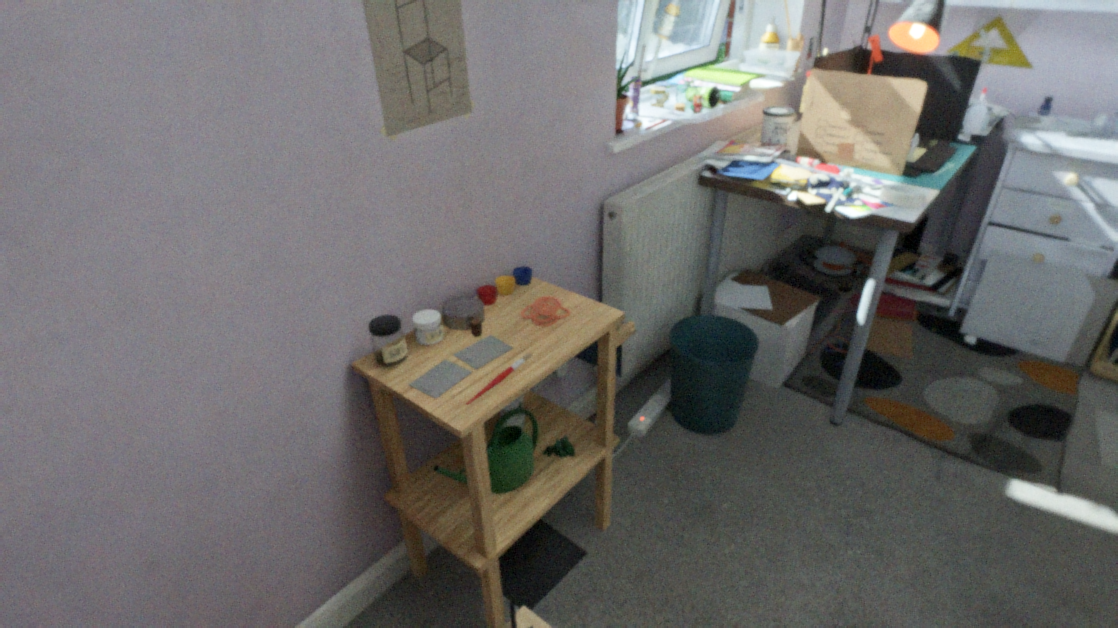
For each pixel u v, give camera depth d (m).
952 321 2.484
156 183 0.851
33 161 0.742
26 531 0.867
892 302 2.592
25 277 0.773
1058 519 1.662
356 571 1.426
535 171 1.457
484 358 1.193
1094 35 2.252
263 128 0.939
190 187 0.886
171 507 1.023
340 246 1.111
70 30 0.730
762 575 1.530
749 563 1.560
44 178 0.755
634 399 2.115
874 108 1.793
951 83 2.030
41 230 0.770
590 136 1.578
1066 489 1.750
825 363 2.259
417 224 1.232
